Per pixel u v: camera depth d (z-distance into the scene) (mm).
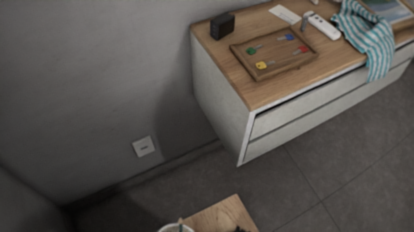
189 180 1402
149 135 1108
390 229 1215
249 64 665
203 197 1354
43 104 719
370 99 1674
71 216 1289
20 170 875
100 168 1125
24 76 617
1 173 781
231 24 704
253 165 1443
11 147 770
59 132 839
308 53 689
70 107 784
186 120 1152
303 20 713
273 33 729
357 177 1388
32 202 941
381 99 1675
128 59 756
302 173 1413
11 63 567
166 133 1158
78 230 1252
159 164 1351
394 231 1206
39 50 588
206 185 1387
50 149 878
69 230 1172
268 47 698
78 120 843
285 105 684
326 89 738
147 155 1226
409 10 842
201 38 724
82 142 937
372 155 1456
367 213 1276
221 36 710
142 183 1393
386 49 692
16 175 883
